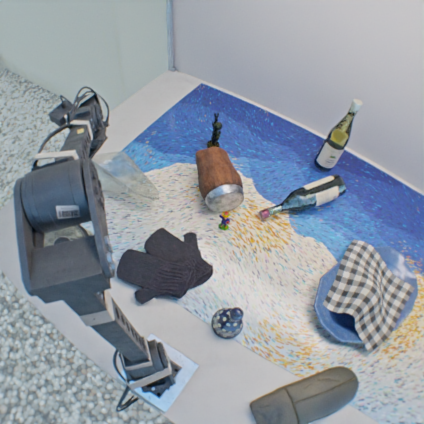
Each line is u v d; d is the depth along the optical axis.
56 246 0.241
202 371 0.633
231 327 0.625
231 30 0.982
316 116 1.064
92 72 1.898
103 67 1.782
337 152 0.894
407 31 0.653
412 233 0.870
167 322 0.696
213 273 0.773
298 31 0.844
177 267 0.726
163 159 0.983
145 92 1.194
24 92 2.560
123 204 0.877
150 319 0.697
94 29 1.535
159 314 0.706
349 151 1.067
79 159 0.265
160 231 0.803
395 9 0.634
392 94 0.807
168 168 0.962
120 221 0.844
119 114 1.108
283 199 0.918
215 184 0.788
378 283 0.705
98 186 0.294
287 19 0.832
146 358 0.451
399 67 0.733
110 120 1.087
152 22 1.275
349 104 0.937
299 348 0.667
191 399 0.593
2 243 0.776
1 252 0.760
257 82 1.106
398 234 0.866
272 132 1.088
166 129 1.065
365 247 0.784
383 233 0.865
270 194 0.926
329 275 0.738
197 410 0.579
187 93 1.200
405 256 0.821
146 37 1.375
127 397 1.251
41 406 1.181
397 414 0.574
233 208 0.861
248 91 1.167
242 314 0.561
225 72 1.156
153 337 0.661
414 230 0.877
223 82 1.205
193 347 0.665
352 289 0.687
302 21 0.809
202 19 1.007
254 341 0.676
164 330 0.684
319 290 0.712
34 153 2.099
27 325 1.399
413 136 0.860
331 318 0.683
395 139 0.915
